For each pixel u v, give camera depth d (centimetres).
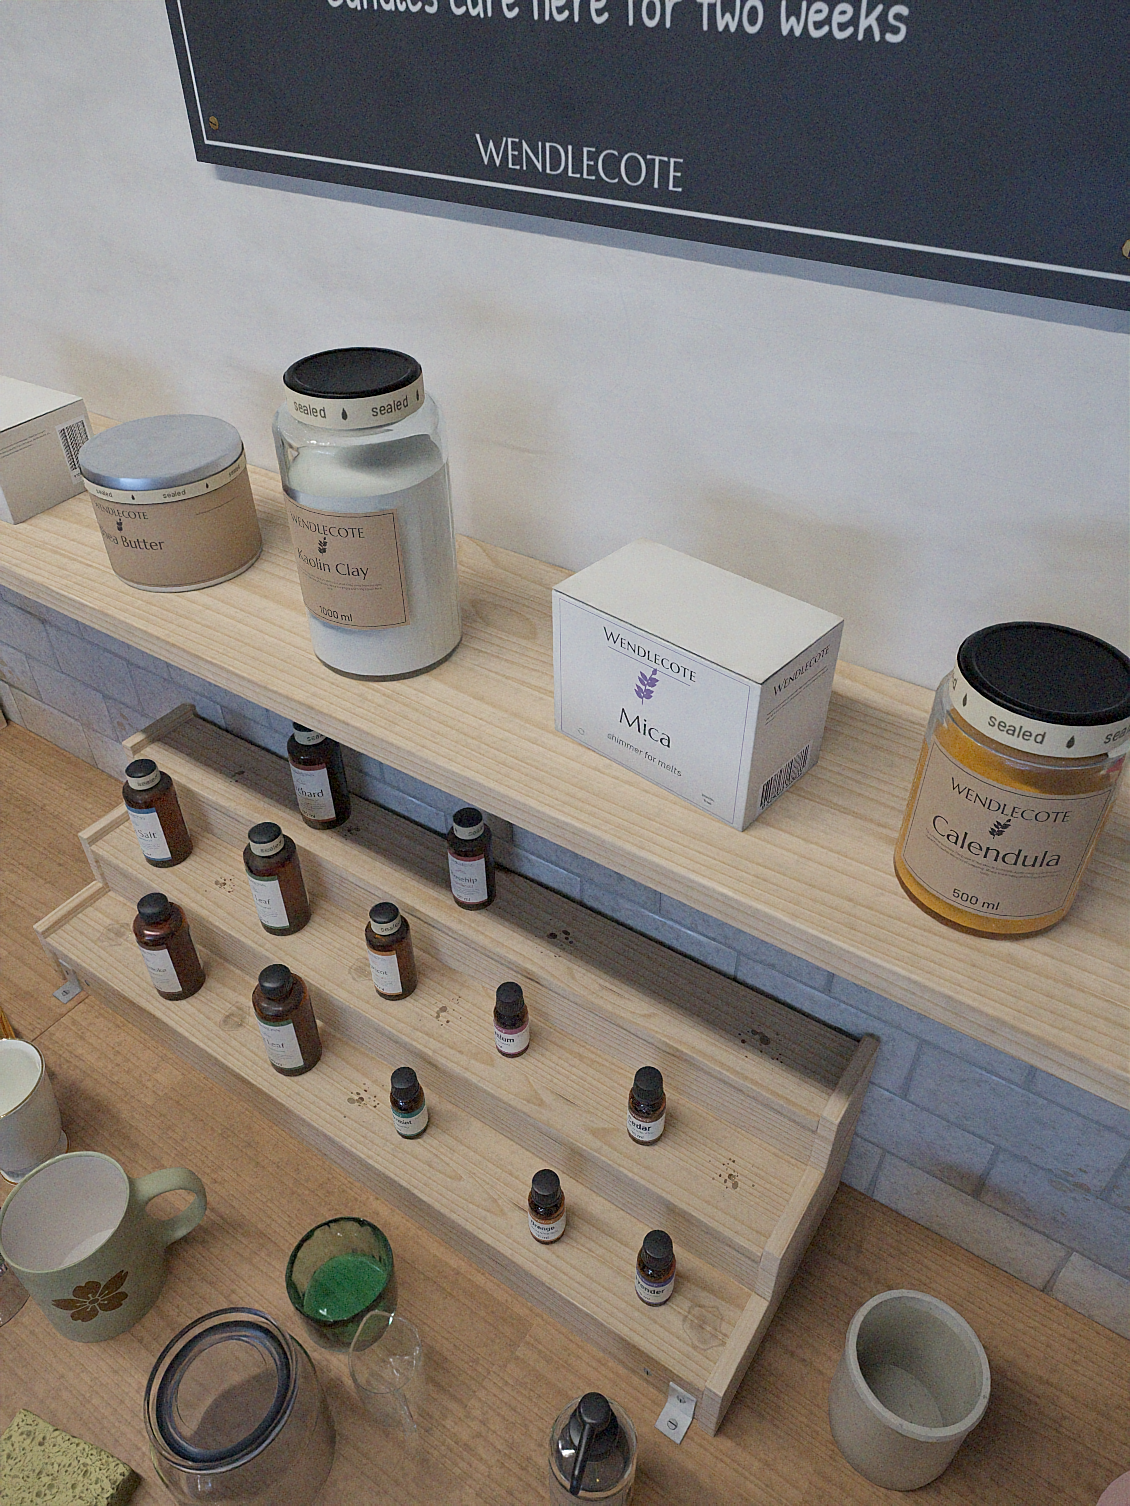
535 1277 83.5
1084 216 46.4
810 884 52.2
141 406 94.3
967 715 44.6
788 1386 83.4
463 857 90.2
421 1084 96.5
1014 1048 46.7
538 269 64.4
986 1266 90.4
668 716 54.5
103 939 110.1
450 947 96.1
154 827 104.7
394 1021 93.8
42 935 109.9
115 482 68.8
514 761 59.6
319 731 65.0
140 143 77.3
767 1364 84.7
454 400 73.6
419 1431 81.3
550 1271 83.7
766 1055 82.8
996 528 57.1
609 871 90.8
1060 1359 84.7
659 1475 78.9
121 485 68.8
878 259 52.0
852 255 52.6
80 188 83.5
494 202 62.2
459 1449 80.3
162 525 70.6
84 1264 79.7
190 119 71.8
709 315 59.8
